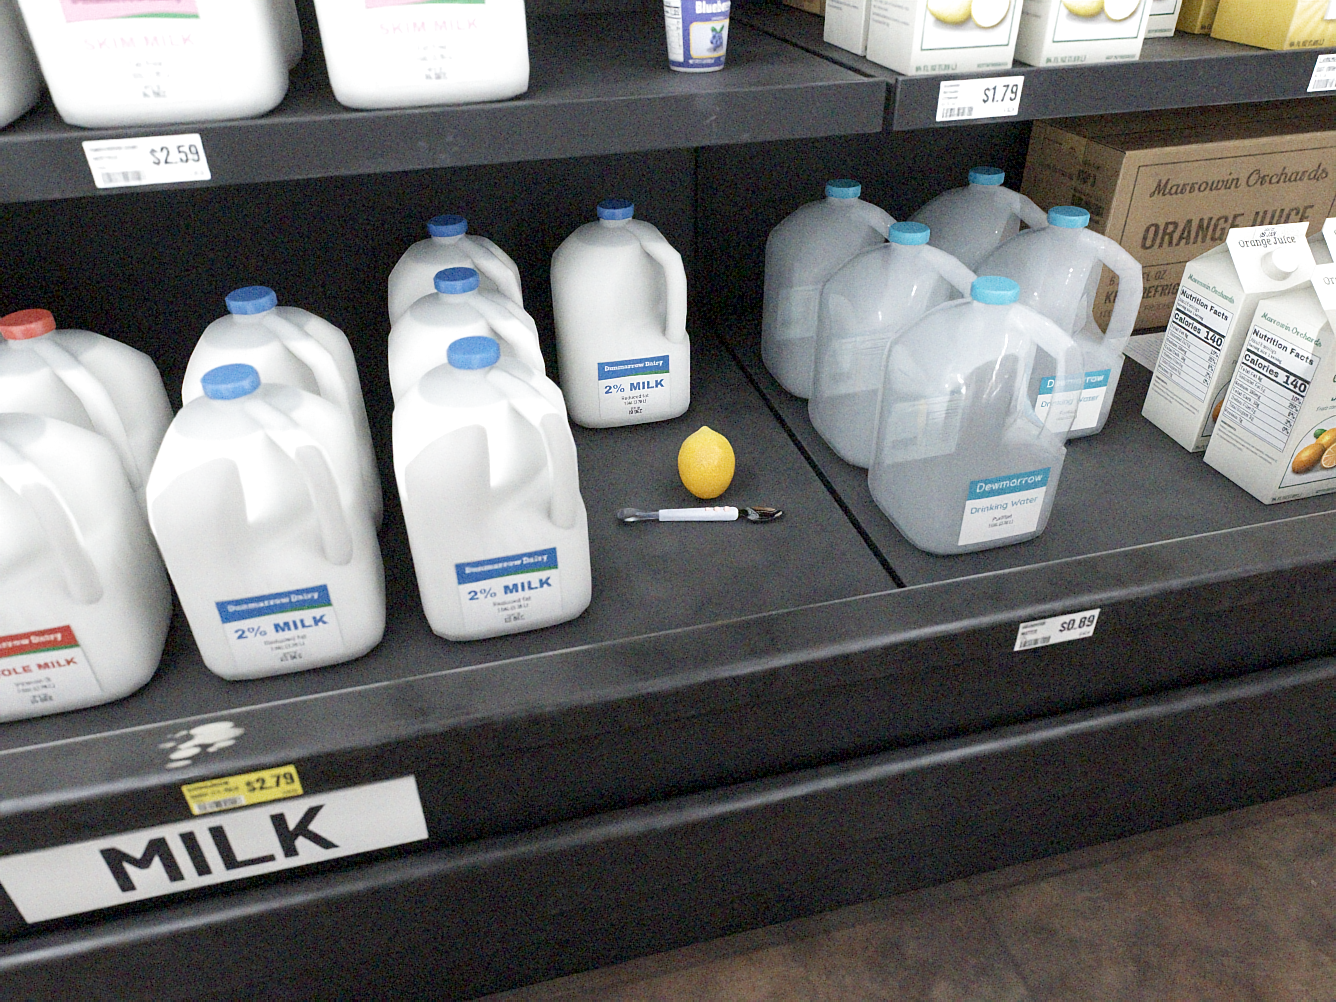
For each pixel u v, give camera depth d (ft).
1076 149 4.236
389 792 2.431
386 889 2.509
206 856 2.396
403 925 2.603
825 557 3.085
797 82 2.604
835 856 3.110
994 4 2.570
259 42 2.261
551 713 2.361
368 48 2.264
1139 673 2.971
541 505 2.694
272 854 2.450
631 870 2.720
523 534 2.630
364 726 2.295
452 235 3.386
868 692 2.702
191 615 2.521
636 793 2.694
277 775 2.245
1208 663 3.033
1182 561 2.773
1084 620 2.666
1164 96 2.760
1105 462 3.535
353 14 2.222
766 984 3.250
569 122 2.397
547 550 2.639
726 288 4.726
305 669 2.665
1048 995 3.203
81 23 2.098
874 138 4.493
